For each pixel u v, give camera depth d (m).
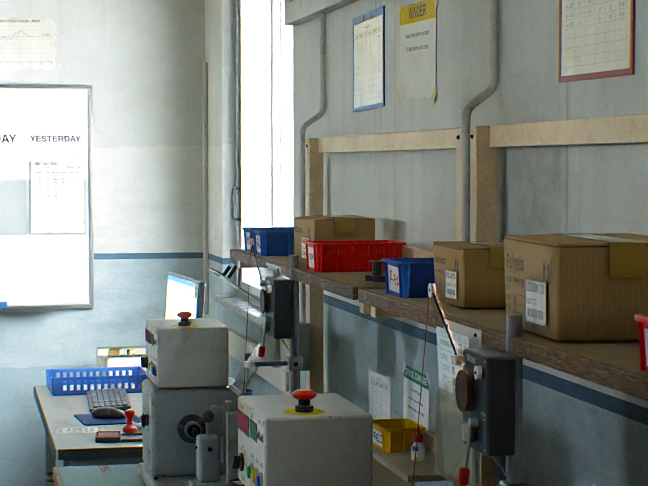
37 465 6.759
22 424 6.739
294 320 3.683
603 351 2.046
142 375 5.927
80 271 6.744
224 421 4.136
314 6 4.532
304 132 4.529
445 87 3.461
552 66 2.836
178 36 6.801
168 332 4.157
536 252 2.214
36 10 6.676
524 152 2.982
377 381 4.049
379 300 2.915
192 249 6.853
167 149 6.812
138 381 6.173
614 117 2.479
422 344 3.656
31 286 6.706
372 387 4.099
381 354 4.014
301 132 4.527
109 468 4.424
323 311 4.651
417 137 3.546
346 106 4.347
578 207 2.724
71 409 5.531
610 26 2.575
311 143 4.527
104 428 5.124
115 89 6.757
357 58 4.210
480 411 2.189
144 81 6.780
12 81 6.669
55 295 6.727
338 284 3.230
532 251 2.232
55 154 6.702
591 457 2.680
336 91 4.460
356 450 2.722
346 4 4.300
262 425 2.709
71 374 6.771
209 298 6.782
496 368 2.163
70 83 6.717
